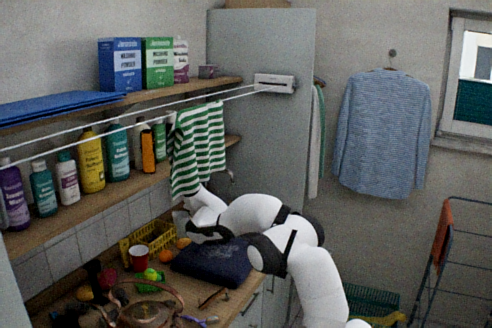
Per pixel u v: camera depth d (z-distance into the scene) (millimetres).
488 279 2012
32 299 1084
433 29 1761
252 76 1807
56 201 1014
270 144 1881
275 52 1716
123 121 1413
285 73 1728
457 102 1917
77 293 1191
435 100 1876
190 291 1300
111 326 964
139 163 1377
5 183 831
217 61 1864
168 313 956
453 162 1928
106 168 1369
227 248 1501
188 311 1193
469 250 2023
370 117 1951
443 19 1720
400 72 1818
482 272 2019
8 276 452
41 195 951
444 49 1769
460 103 1910
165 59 1346
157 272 1330
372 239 2298
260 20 1695
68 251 1234
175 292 905
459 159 1907
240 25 1747
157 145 1454
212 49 1855
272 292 1646
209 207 1192
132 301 1220
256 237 863
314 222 917
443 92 1944
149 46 1259
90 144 1108
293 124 1792
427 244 2139
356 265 2405
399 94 1851
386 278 2334
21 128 773
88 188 1144
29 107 829
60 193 1045
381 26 1881
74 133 1190
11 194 848
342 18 1962
